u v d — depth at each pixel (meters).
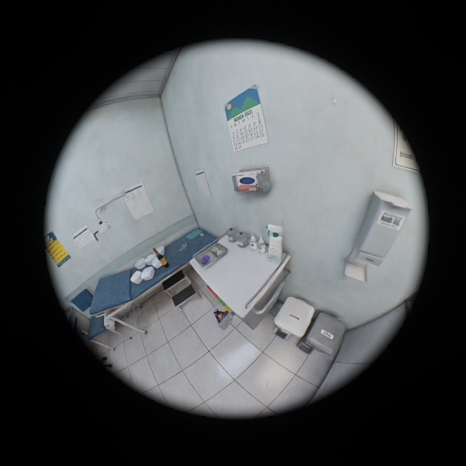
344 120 0.165
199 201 1.293
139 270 1.044
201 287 1.513
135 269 1.065
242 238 0.747
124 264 1.045
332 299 0.542
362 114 0.109
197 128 0.651
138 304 1.174
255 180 0.513
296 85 0.176
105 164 0.628
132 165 0.868
